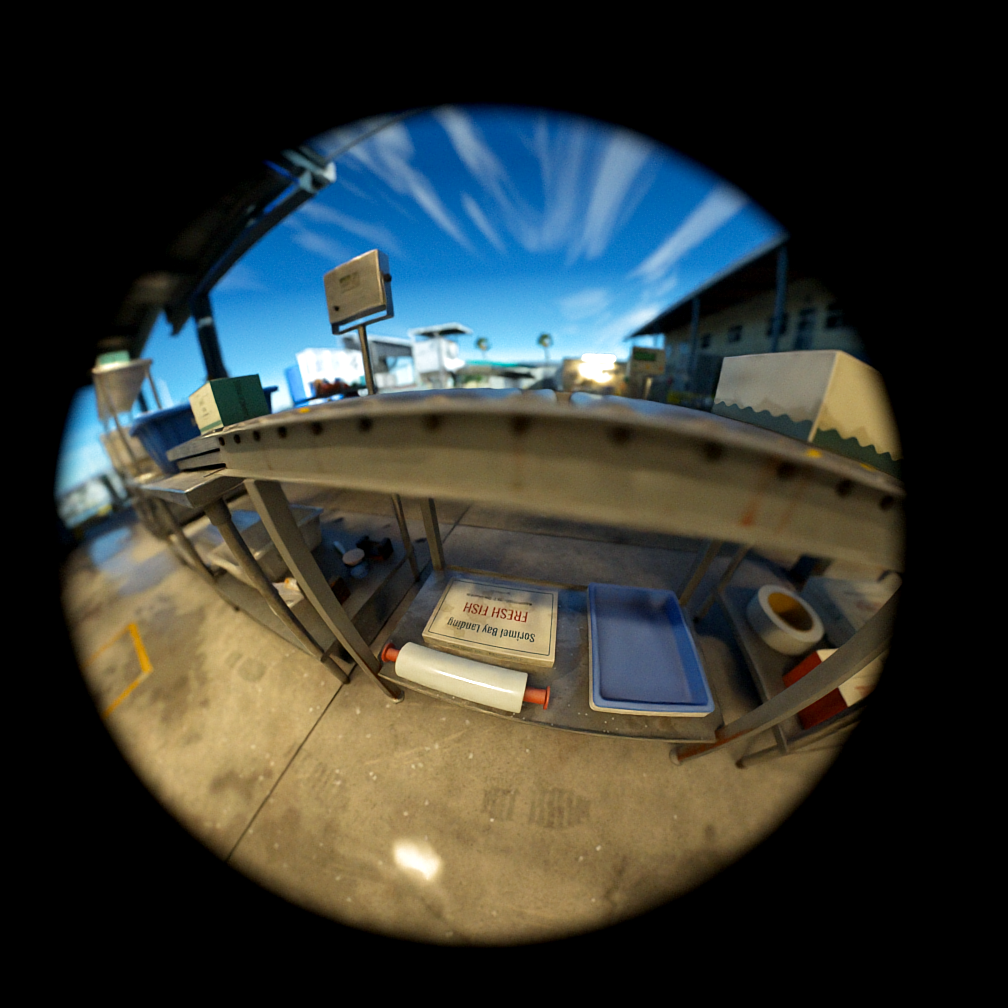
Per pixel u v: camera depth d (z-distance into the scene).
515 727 0.657
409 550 1.155
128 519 2.772
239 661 0.802
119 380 0.470
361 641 0.553
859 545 0.108
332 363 7.665
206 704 0.598
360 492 2.464
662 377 1.329
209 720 0.549
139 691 0.528
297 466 0.279
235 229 0.690
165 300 1.064
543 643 0.651
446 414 0.189
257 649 0.871
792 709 0.214
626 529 1.595
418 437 0.208
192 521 2.242
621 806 0.410
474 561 1.411
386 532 1.736
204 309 1.094
